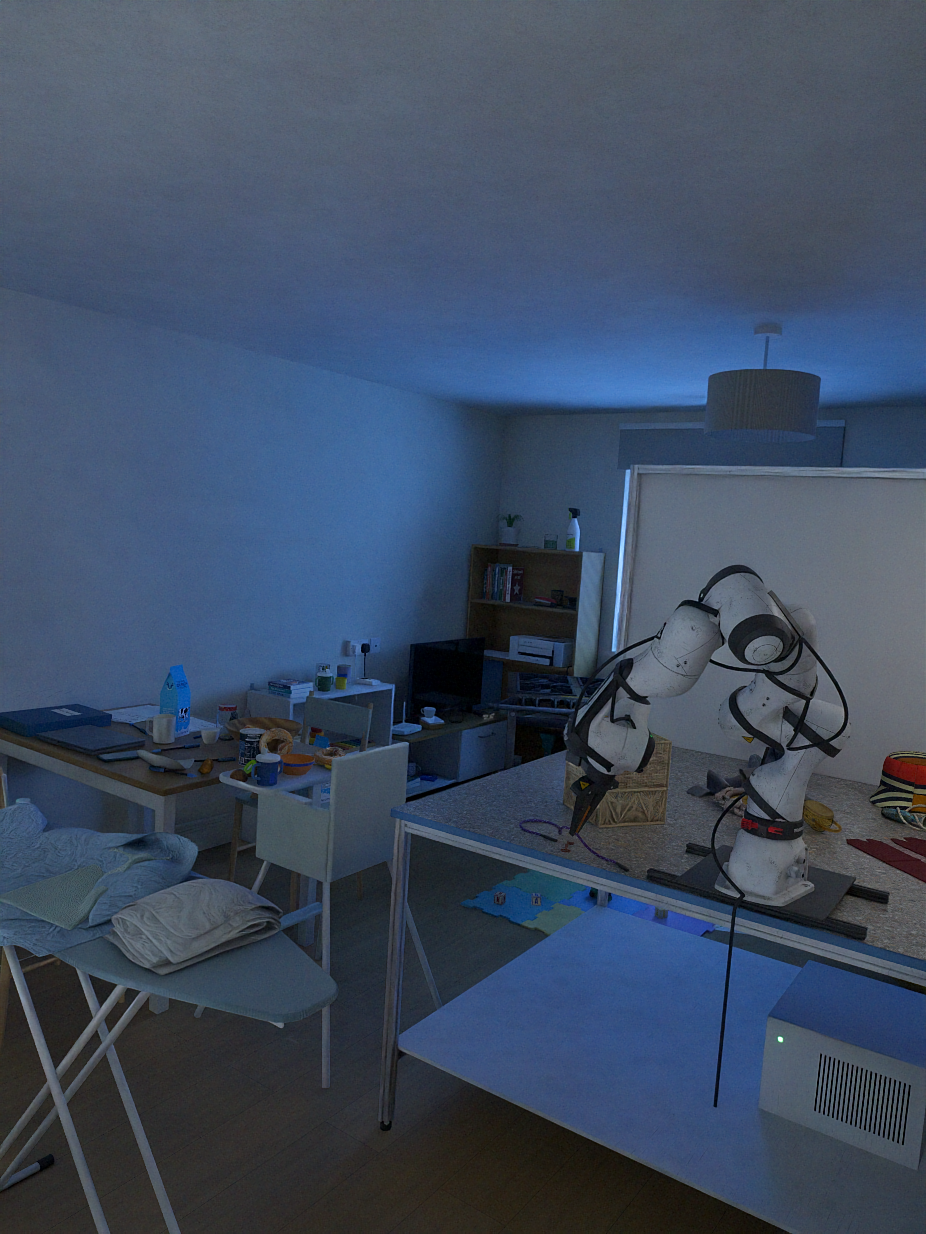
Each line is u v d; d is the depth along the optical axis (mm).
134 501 3861
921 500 2779
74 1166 2187
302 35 1470
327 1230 2041
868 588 2874
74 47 1551
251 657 4479
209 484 4167
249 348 4225
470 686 5684
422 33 1442
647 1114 2168
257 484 4397
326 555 4829
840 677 2931
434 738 5434
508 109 1683
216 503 4210
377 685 4837
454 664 5521
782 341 3396
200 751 3250
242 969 1482
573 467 5774
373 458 5048
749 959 3029
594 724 1850
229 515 4279
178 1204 2089
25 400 3436
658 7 1330
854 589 2897
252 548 4413
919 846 2278
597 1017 2599
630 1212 2156
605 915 3314
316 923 3618
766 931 1811
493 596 5896
